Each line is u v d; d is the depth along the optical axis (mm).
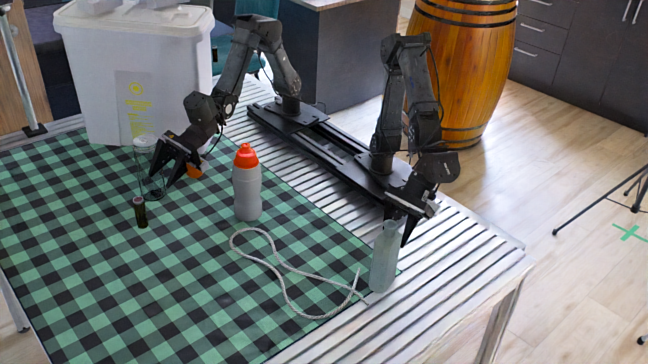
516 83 4128
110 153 1668
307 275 1286
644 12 3275
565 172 3162
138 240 1360
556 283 2425
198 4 3631
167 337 1128
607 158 3312
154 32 1450
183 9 1554
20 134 1735
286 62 1643
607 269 2515
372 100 3780
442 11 2850
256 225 1429
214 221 1434
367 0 3303
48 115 2264
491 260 1367
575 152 3350
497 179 3068
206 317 1175
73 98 3181
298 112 1808
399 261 1361
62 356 1078
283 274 1290
